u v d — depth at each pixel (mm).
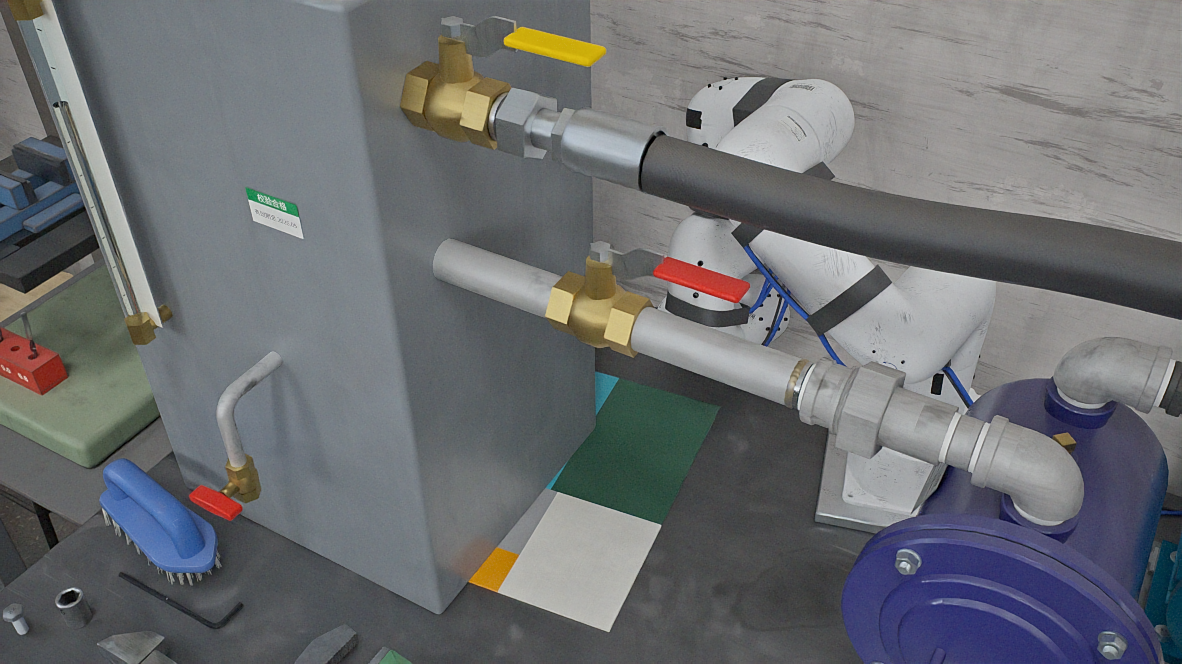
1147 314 1096
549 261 1026
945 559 694
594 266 778
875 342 945
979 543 675
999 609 685
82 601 1053
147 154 875
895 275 1219
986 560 677
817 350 1336
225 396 908
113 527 1160
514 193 930
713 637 1046
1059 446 682
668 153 678
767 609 1070
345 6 682
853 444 719
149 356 1068
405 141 775
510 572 1103
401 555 1035
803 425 1263
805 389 727
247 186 831
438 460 963
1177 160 999
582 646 1040
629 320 782
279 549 1134
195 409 1082
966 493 752
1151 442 796
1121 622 653
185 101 811
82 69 854
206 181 854
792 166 946
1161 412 1149
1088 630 667
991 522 687
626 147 684
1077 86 1007
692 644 1040
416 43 752
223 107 792
